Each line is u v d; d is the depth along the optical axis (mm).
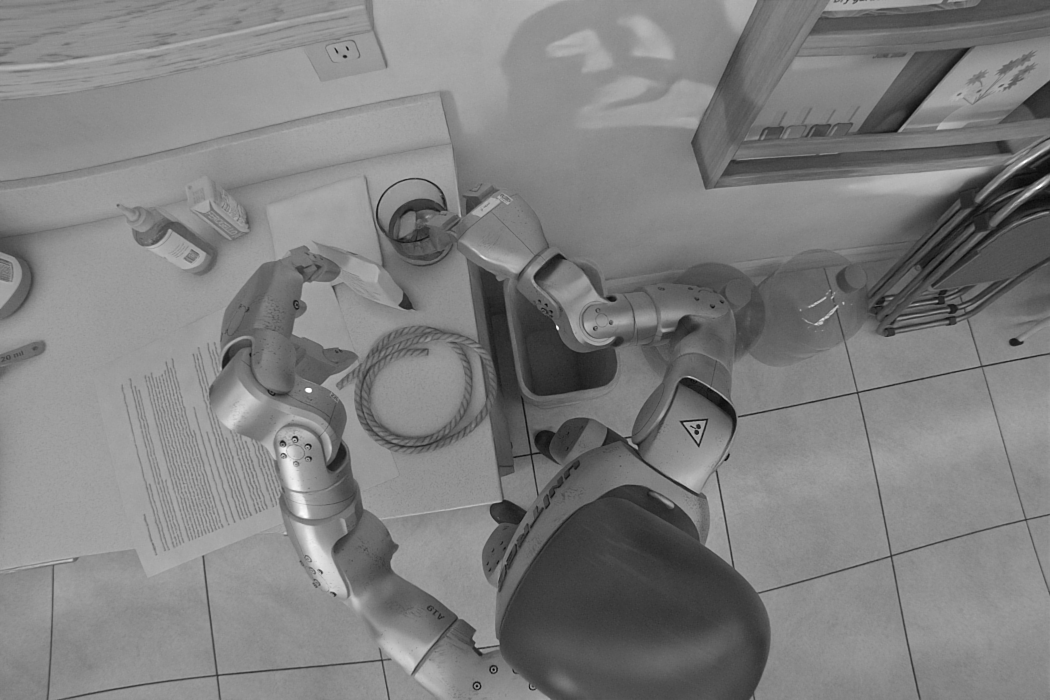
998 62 660
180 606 1424
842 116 729
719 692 215
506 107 690
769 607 1455
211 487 629
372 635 417
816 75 643
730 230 1265
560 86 663
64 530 614
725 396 466
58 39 273
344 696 1389
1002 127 721
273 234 689
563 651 224
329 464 402
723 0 540
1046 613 1454
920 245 1280
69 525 615
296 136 633
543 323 1524
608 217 1096
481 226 532
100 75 282
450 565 1470
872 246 1534
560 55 604
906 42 510
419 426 650
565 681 223
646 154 867
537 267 526
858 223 1328
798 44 500
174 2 279
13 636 1397
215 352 663
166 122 567
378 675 1404
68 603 1417
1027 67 679
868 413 1569
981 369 1603
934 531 1499
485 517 1498
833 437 1554
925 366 1602
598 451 474
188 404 649
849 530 1500
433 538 1484
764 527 1500
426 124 670
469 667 394
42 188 606
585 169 889
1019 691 1410
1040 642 1437
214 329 669
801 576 1473
